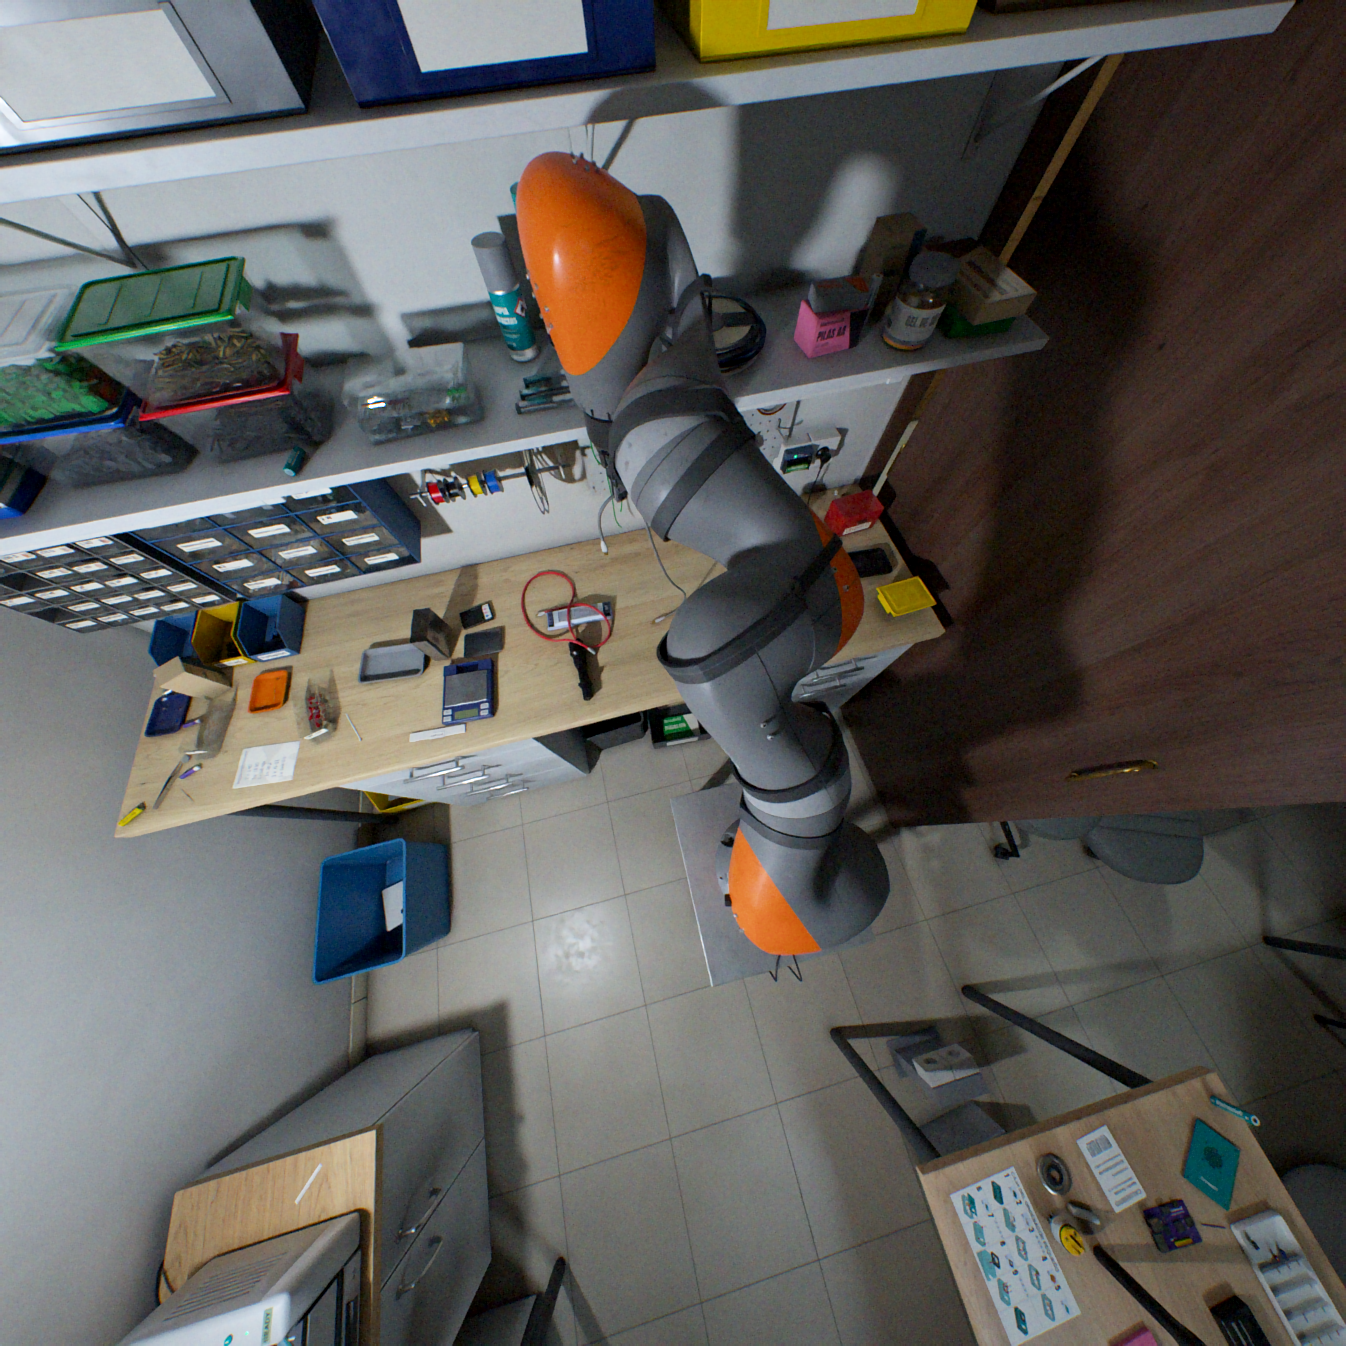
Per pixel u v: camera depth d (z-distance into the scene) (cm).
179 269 52.0
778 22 37.0
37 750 89.1
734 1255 127.8
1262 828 171.6
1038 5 41.9
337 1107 112.5
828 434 108.7
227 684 107.4
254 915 124.2
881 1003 151.5
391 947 161.6
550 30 34.5
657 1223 130.8
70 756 93.9
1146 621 71.5
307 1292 75.3
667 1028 150.1
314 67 40.0
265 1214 89.6
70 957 86.6
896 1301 123.4
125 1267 83.7
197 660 111.0
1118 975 153.2
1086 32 40.0
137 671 110.3
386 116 34.8
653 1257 128.0
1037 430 81.2
